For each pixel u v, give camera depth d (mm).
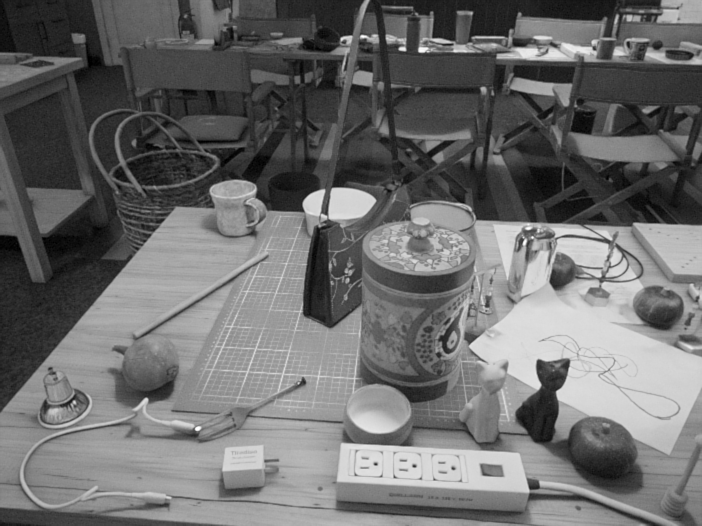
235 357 792
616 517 582
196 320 873
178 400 717
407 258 651
